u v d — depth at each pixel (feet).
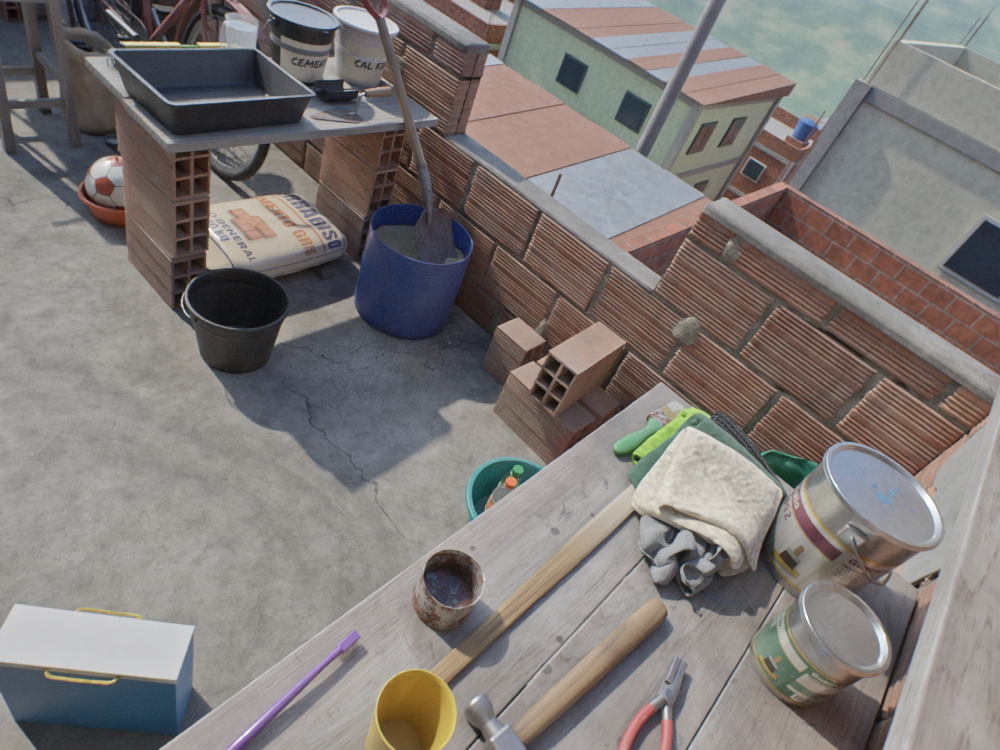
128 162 6.486
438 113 7.784
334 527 5.757
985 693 1.284
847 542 2.823
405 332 7.787
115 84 5.831
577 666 2.465
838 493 2.840
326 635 2.315
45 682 3.670
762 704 2.673
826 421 5.944
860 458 3.107
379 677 2.269
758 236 5.766
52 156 8.279
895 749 1.160
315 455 6.247
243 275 6.778
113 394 6.014
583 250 7.054
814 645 2.512
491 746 2.151
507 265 7.872
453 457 6.782
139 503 5.345
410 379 7.425
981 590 1.506
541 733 2.307
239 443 6.072
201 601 4.942
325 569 5.446
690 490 3.090
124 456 5.603
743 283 6.015
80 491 5.258
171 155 5.845
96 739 4.132
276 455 6.107
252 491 5.755
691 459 3.157
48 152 8.312
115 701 3.875
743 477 3.167
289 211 8.079
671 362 6.806
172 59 5.983
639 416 3.788
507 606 2.595
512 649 2.501
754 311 6.027
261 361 6.725
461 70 7.327
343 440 6.485
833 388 5.784
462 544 2.771
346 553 5.613
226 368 6.571
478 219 7.925
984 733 1.213
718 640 2.833
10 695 3.791
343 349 7.427
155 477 5.556
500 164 7.721
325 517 5.800
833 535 2.896
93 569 4.862
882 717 2.847
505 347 7.624
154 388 6.209
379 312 7.652
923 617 3.245
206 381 6.471
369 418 6.802
